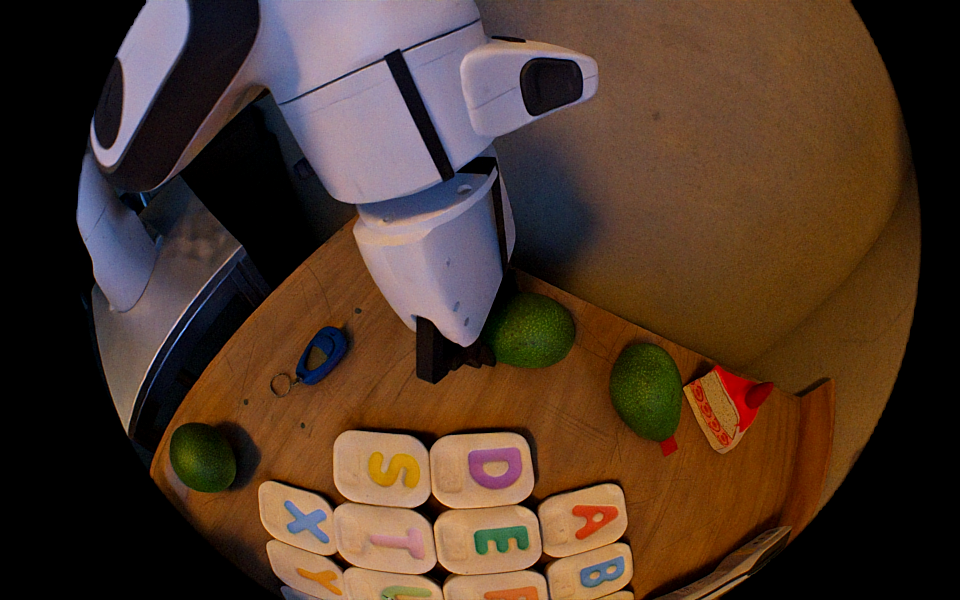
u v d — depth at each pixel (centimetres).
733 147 27.6
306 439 18.2
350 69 6.6
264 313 25.3
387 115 7.9
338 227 93.4
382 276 13.7
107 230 10.9
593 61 11.0
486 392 24.8
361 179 9.3
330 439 18.9
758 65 20.0
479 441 20.1
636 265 46.2
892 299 9.6
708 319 44.7
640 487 18.6
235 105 8.2
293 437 17.9
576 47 30.4
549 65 10.2
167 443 9.5
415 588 9.6
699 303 43.8
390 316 28.5
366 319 27.8
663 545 13.4
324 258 31.8
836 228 22.2
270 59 5.9
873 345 11.6
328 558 10.0
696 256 39.3
